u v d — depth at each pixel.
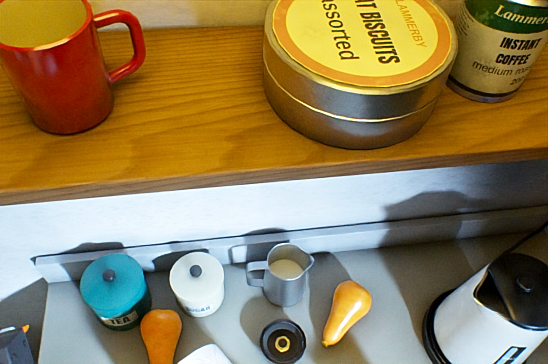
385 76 0.385
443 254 0.974
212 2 0.505
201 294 0.811
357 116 0.395
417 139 0.443
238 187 0.776
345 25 0.421
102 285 0.781
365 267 0.948
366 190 0.838
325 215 0.885
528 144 0.447
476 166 0.828
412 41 0.413
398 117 0.402
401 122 0.412
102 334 0.844
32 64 0.355
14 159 0.405
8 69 0.365
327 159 0.423
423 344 0.865
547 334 0.692
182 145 0.423
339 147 0.432
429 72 0.391
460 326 0.762
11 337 0.472
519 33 0.411
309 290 0.913
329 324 0.844
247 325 0.868
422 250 0.977
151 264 0.892
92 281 0.786
